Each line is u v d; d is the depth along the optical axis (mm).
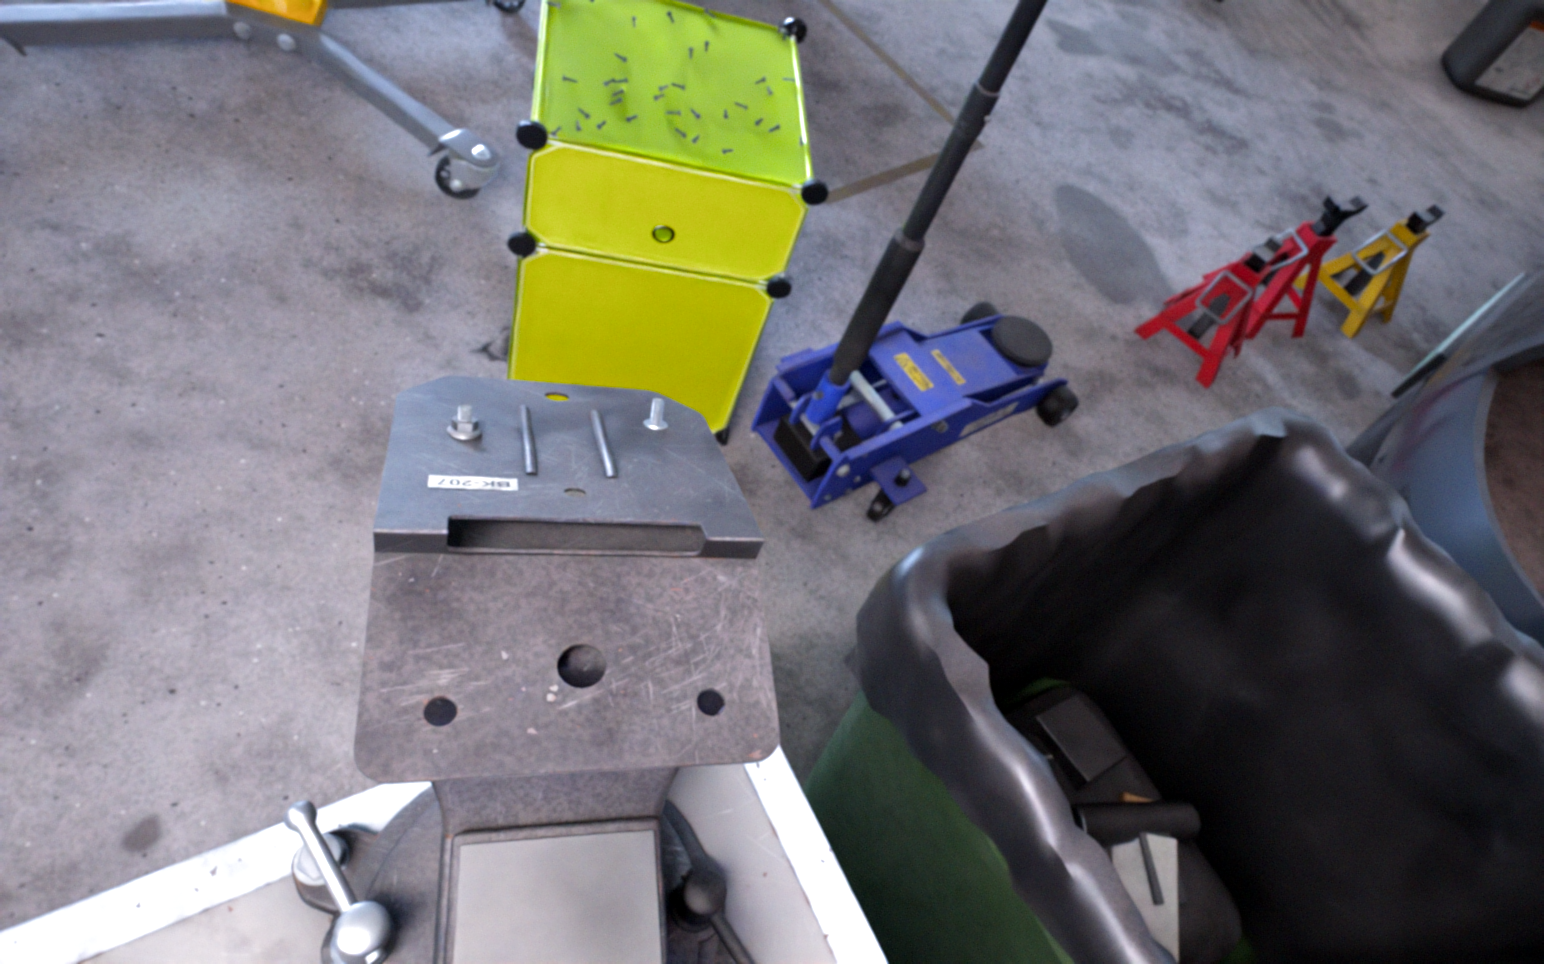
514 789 429
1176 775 1129
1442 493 1565
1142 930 604
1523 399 2692
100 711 1332
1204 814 1116
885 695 736
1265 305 2472
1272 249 2235
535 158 1341
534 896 409
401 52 2203
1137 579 1063
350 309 1790
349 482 1603
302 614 1468
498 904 404
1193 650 1073
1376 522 891
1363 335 2661
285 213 1868
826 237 2274
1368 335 2667
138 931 465
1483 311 2111
